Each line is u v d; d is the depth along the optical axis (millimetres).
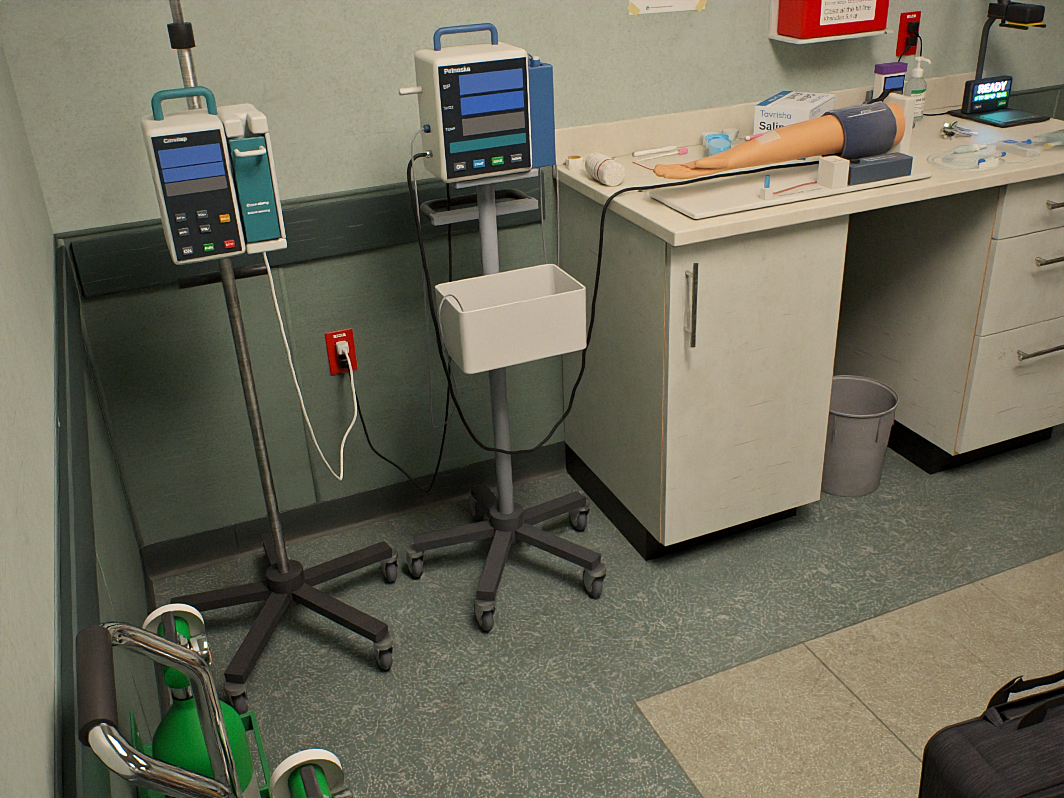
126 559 2086
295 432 2595
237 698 2123
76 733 906
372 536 2733
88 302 2261
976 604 2388
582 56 2485
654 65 2571
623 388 2486
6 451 972
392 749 2061
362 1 2229
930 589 2443
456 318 2048
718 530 2647
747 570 2537
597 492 2795
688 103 2655
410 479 2597
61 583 1112
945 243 2647
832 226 2263
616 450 2609
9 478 954
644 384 2371
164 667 1197
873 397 2858
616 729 2085
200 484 2549
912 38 2819
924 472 2908
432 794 1956
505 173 2044
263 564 2639
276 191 1795
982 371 2665
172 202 1731
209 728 979
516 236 2615
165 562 2597
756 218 2130
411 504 2824
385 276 2517
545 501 2851
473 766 2014
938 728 2054
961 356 2681
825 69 2780
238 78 2194
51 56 2037
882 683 2172
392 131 2375
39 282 1646
